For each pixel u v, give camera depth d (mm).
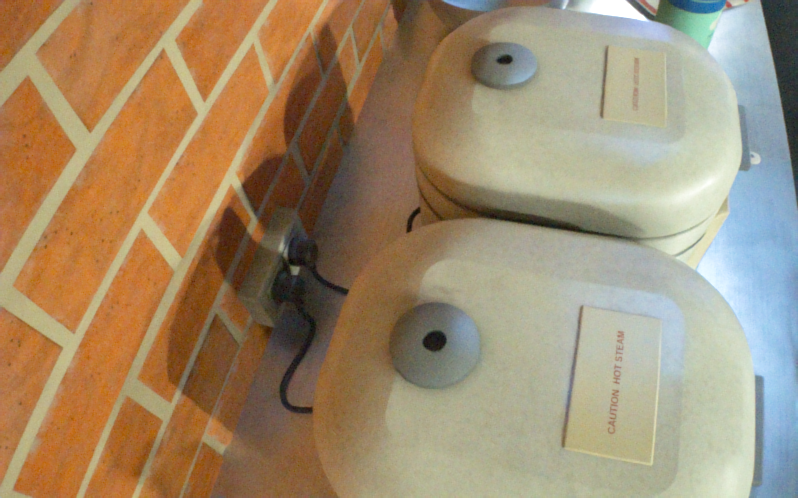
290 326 710
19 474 341
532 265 409
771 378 614
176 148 460
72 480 391
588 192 456
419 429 355
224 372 604
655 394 350
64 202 353
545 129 474
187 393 537
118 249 411
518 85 501
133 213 421
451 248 424
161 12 407
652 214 449
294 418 648
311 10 656
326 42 715
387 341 391
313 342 696
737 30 924
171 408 519
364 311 408
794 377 611
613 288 392
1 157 297
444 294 403
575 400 354
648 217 451
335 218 790
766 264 689
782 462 564
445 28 984
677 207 447
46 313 353
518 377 367
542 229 440
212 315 568
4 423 323
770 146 786
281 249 640
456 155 484
